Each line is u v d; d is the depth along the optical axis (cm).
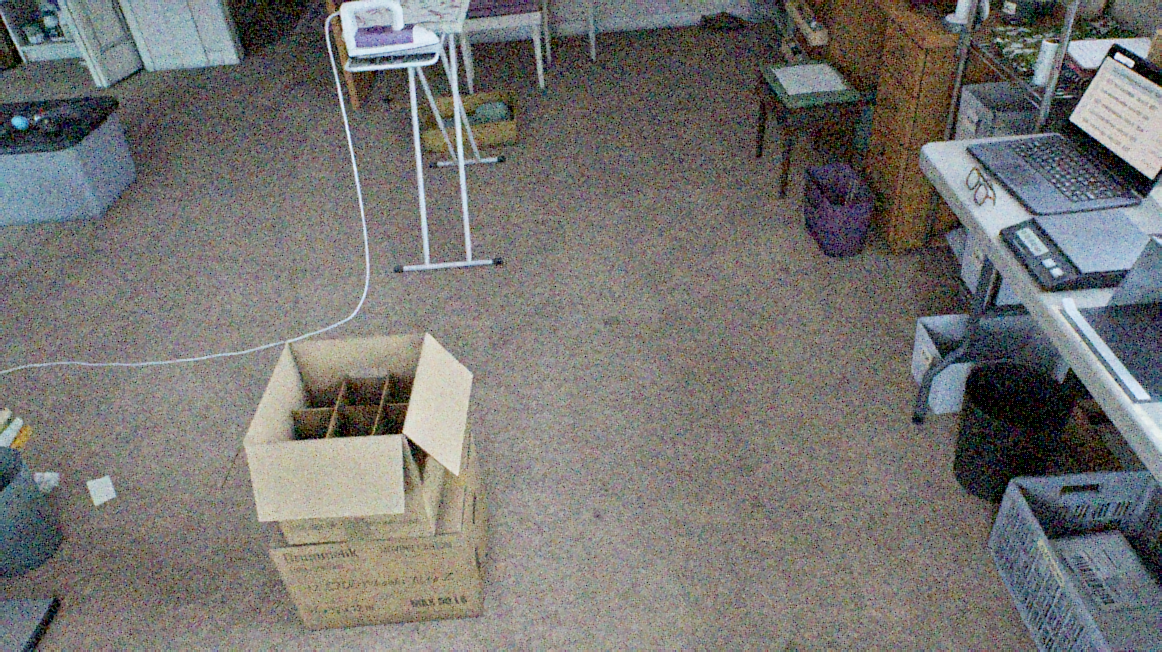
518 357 263.1
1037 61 203.5
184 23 488.6
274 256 323.1
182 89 476.9
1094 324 141.6
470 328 277.0
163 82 488.6
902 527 201.1
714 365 253.0
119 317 297.8
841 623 182.3
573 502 214.9
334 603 184.6
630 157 367.0
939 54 247.3
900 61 259.7
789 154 314.9
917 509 204.9
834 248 290.9
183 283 312.6
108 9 479.2
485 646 184.4
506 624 188.3
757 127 381.2
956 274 280.5
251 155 398.6
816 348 255.7
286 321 288.1
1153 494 181.1
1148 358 134.0
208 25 491.6
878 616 182.9
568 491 217.9
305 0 603.3
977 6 229.2
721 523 206.0
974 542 196.2
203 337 284.3
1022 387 204.8
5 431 241.8
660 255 303.2
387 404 175.3
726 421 233.8
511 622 188.6
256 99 455.9
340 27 404.6
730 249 302.9
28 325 298.1
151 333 288.5
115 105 364.2
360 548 173.4
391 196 354.9
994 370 204.3
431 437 159.1
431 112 410.0
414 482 160.5
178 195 370.8
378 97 444.8
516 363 260.9
